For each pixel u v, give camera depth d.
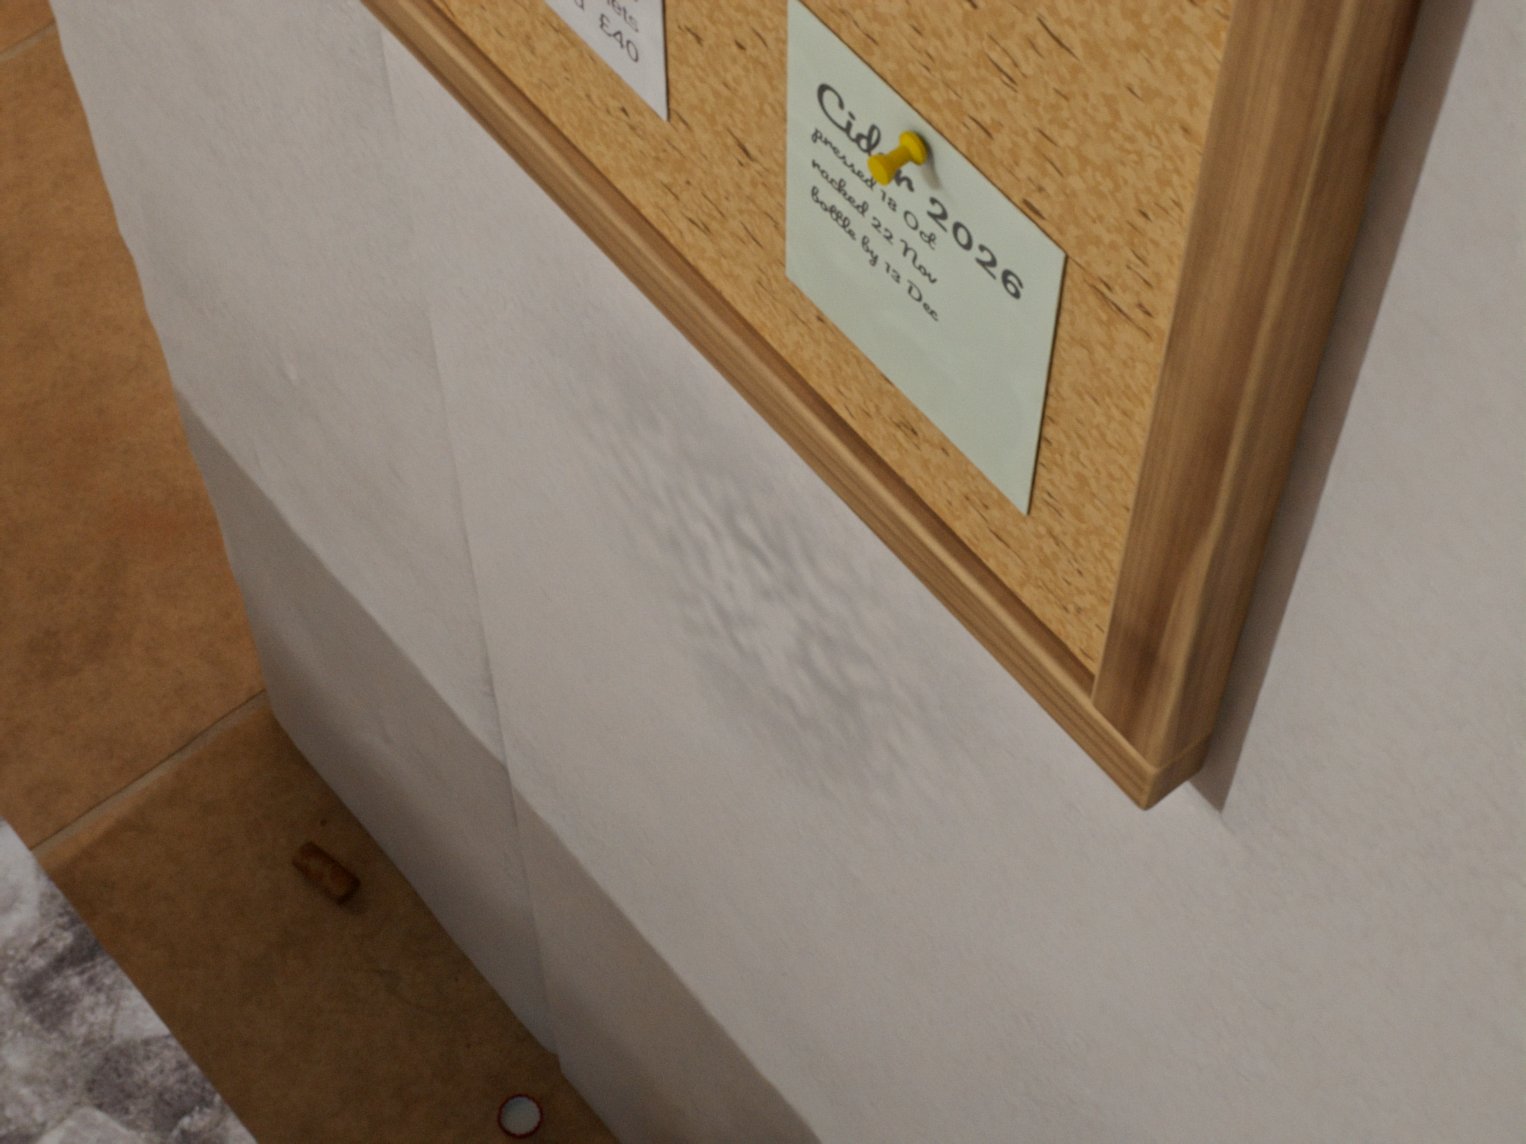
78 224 2.324
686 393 1.026
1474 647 0.694
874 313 0.812
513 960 1.916
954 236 0.745
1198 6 0.598
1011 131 0.692
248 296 1.459
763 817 1.252
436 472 1.376
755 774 1.225
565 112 0.915
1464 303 0.615
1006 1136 1.237
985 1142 1.267
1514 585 0.664
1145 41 0.622
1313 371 0.671
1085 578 0.804
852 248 0.798
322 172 1.234
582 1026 1.842
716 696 1.206
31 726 2.117
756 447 1.002
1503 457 0.637
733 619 1.130
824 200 0.795
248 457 1.673
